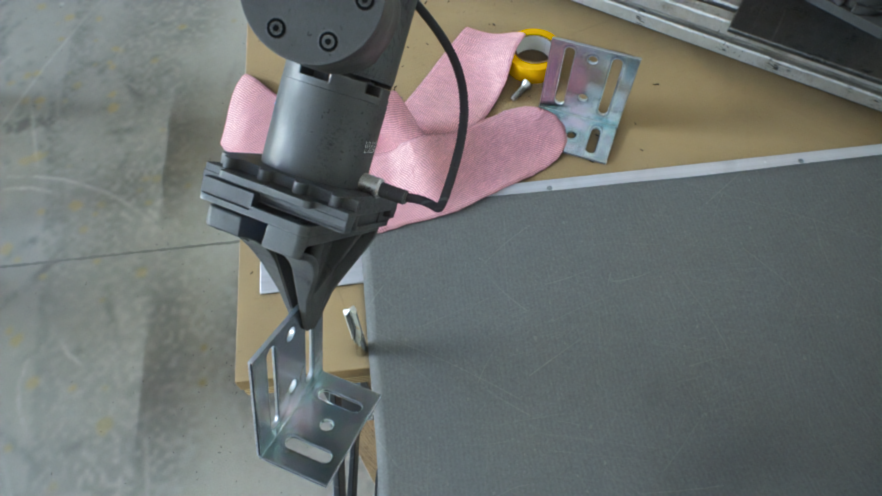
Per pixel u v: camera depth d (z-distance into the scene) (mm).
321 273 384
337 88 314
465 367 523
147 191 1724
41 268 1618
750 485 469
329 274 384
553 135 629
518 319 538
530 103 658
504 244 572
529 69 655
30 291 1587
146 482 1360
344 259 403
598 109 652
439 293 552
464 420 509
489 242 573
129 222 1678
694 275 554
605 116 631
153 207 1698
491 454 496
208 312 1547
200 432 1408
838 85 636
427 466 492
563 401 513
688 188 596
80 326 1538
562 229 578
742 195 591
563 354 526
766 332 530
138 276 1600
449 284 555
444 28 714
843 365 522
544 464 489
